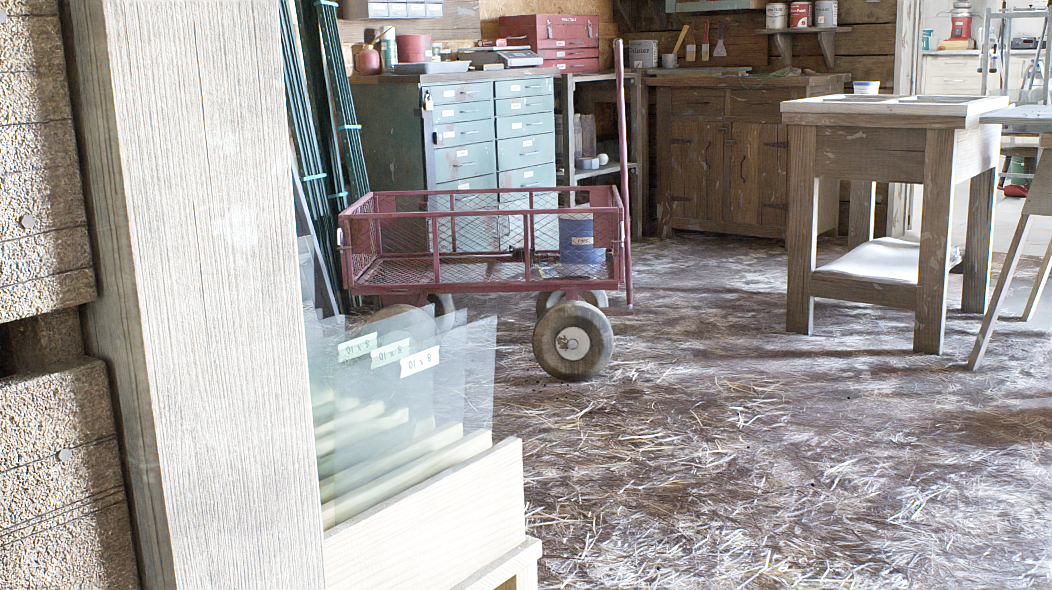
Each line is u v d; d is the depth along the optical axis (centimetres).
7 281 51.8
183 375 58.7
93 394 56.5
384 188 409.9
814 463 240.3
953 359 313.5
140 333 56.2
